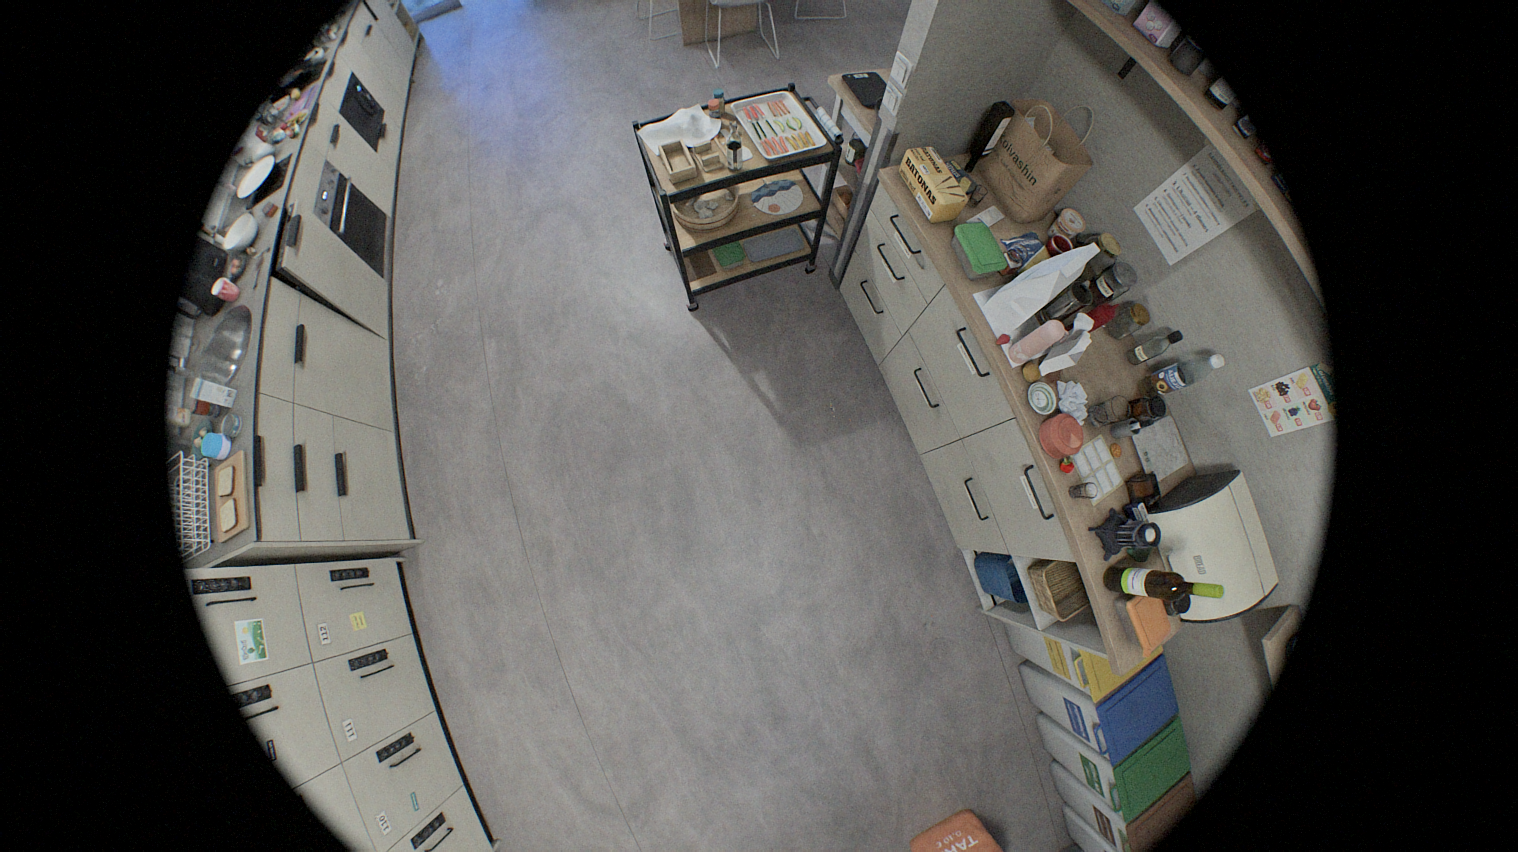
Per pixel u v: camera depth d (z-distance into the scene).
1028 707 1.585
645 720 1.599
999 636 1.676
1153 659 1.131
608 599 1.730
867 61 2.623
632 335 2.033
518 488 1.847
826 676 1.651
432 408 1.945
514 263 2.154
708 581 1.753
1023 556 1.305
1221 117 0.511
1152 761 1.008
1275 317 0.631
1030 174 1.011
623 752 1.559
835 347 2.016
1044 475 0.990
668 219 1.366
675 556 1.779
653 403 1.947
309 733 0.889
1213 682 0.964
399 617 1.535
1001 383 1.054
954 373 1.298
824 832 1.462
